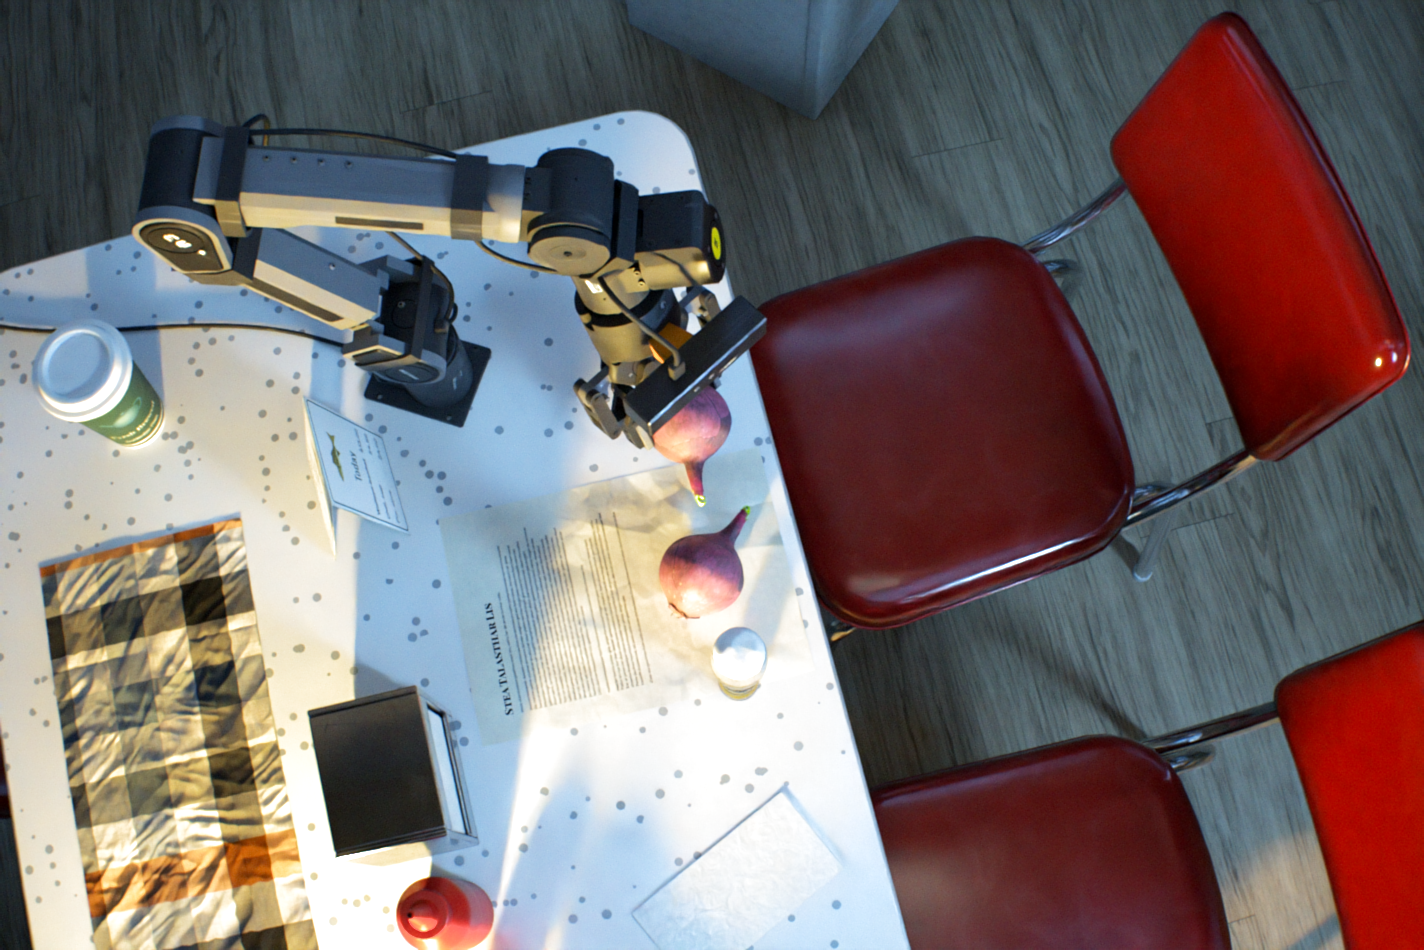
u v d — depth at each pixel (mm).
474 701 1282
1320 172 1311
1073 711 2028
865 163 2264
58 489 1336
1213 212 1442
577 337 1377
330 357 1372
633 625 1301
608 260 1036
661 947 1222
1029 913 1481
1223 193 1420
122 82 2313
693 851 1247
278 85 2307
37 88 2313
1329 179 1309
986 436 1625
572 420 1355
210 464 1343
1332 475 2124
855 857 1245
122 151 2276
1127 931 1476
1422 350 2181
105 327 1233
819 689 1286
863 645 2054
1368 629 2058
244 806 1254
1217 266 1460
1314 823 1376
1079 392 1645
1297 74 2318
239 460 1344
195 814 1251
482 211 1000
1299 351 1372
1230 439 2139
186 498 1334
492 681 1287
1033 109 2293
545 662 1292
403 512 1327
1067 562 1630
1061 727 2022
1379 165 2271
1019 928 1477
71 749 1266
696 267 1066
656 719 1278
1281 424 1425
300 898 1232
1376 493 2116
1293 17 2350
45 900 1229
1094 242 2228
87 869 1236
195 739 1270
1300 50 2331
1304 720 1366
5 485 1337
